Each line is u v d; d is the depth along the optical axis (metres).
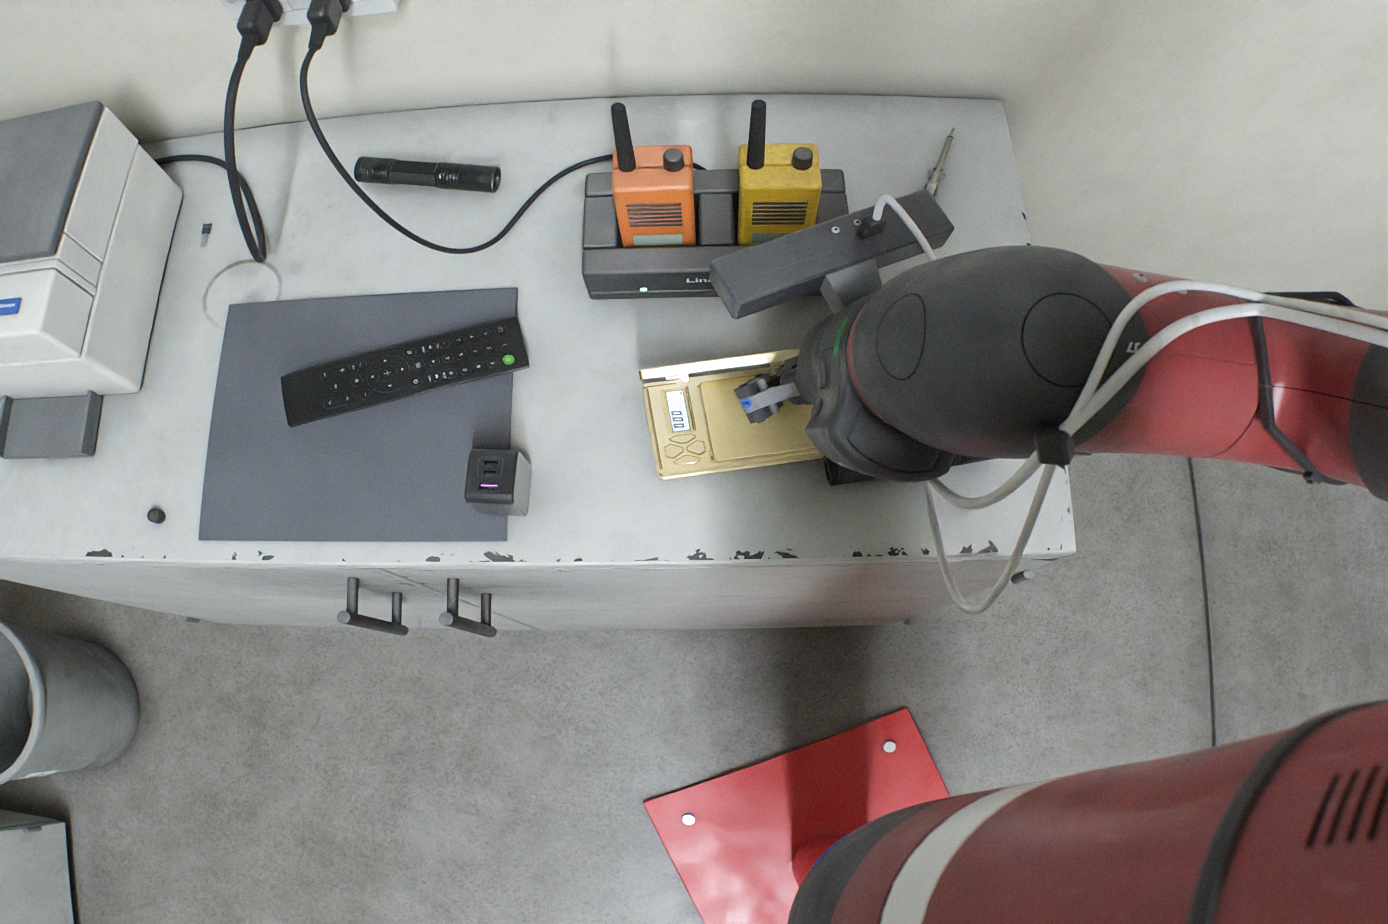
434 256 0.780
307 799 1.409
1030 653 1.459
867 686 1.452
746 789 1.399
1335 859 0.108
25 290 0.607
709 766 1.422
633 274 0.714
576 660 1.470
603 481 0.725
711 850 1.374
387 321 0.761
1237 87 0.765
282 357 0.754
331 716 1.448
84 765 1.328
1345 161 0.870
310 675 1.466
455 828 1.397
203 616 1.299
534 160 0.804
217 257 0.787
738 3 0.697
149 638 1.483
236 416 0.741
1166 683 1.438
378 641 1.481
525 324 0.761
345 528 0.714
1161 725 1.420
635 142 0.807
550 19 0.711
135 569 0.767
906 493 0.718
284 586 0.867
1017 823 0.215
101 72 0.708
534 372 0.749
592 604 1.012
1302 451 0.359
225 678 1.464
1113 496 1.527
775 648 1.471
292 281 0.777
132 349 0.730
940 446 0.399
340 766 1.425
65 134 0.633
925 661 1.460
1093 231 1.080
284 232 0.791
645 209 0.668
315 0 0.557
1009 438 0.355
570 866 1.380
